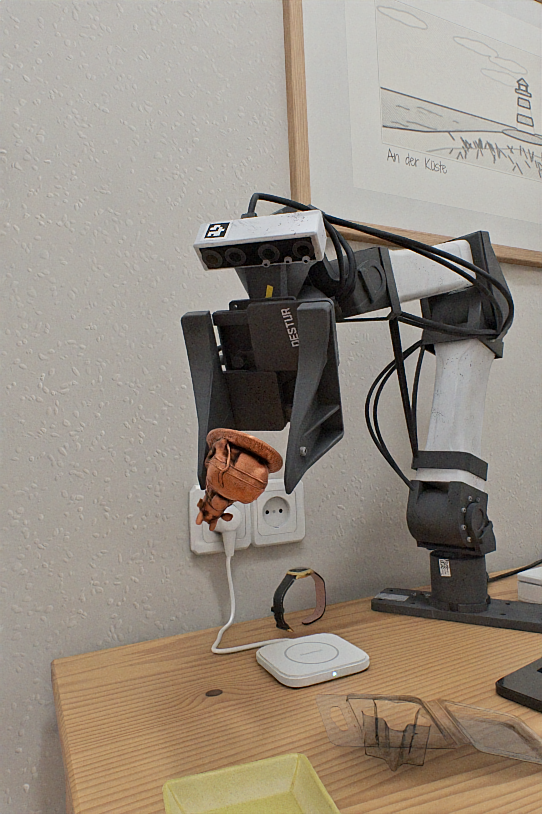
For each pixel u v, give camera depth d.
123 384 0.616
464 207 0.846
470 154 0.859
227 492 0.305
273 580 0.681
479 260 0.634
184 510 0.637
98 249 0.613
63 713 0.431
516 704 0.417
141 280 0.632
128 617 0.602
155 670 0.506
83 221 0.608
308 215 0.363
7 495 0.558
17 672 0.552
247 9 0.717
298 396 0.352
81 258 0.605
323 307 0.347
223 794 0.310
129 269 0.627
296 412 0.349
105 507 0.599
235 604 0.657
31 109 0.592
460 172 0.847
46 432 0.578
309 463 0.364
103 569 0.594
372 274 0.494
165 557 0.624
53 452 0.579
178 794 0.305
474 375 0.643
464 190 0.848
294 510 0.688
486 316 0.647
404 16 0.817
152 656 0.539
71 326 0.595
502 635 0.557
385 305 0.515
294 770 0.324
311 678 0.460
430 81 0.831
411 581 0.774
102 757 0.368
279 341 0.379
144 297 0.633
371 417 0.762
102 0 0.633
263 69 0.722
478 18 0.887
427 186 0.815
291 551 0.694
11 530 0.557
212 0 0.695
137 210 0.636
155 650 0.554
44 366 0.581
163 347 0.639
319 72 0.743
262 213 0.707
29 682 0.556
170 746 0.378
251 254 0.376
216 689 0.462
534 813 0.299
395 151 0.792
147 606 0.612
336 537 0.725
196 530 0.631
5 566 0.553
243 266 0.387
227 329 0.408
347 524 0.733
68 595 0.577
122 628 0.599
